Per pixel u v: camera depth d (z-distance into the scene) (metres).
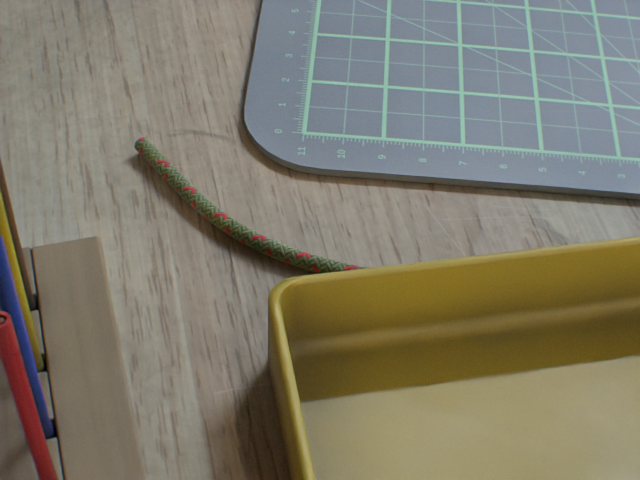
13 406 0.247
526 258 0.296
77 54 0.389
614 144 0.364
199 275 0.326
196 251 0.332
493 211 0.347
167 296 0.320
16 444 0.240
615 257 0.303
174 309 0.317
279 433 0.292
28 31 0.397
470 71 0.385
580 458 0.286
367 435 0.289
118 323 0.313
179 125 0.367
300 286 0.287
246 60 0.390
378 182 0.353
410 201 0.348
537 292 0.308
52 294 0.268
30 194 0.344
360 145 0.359
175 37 0.397
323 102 0.372
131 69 0.385
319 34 0.395
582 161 0.358
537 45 0.397
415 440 0.288
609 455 0.287
